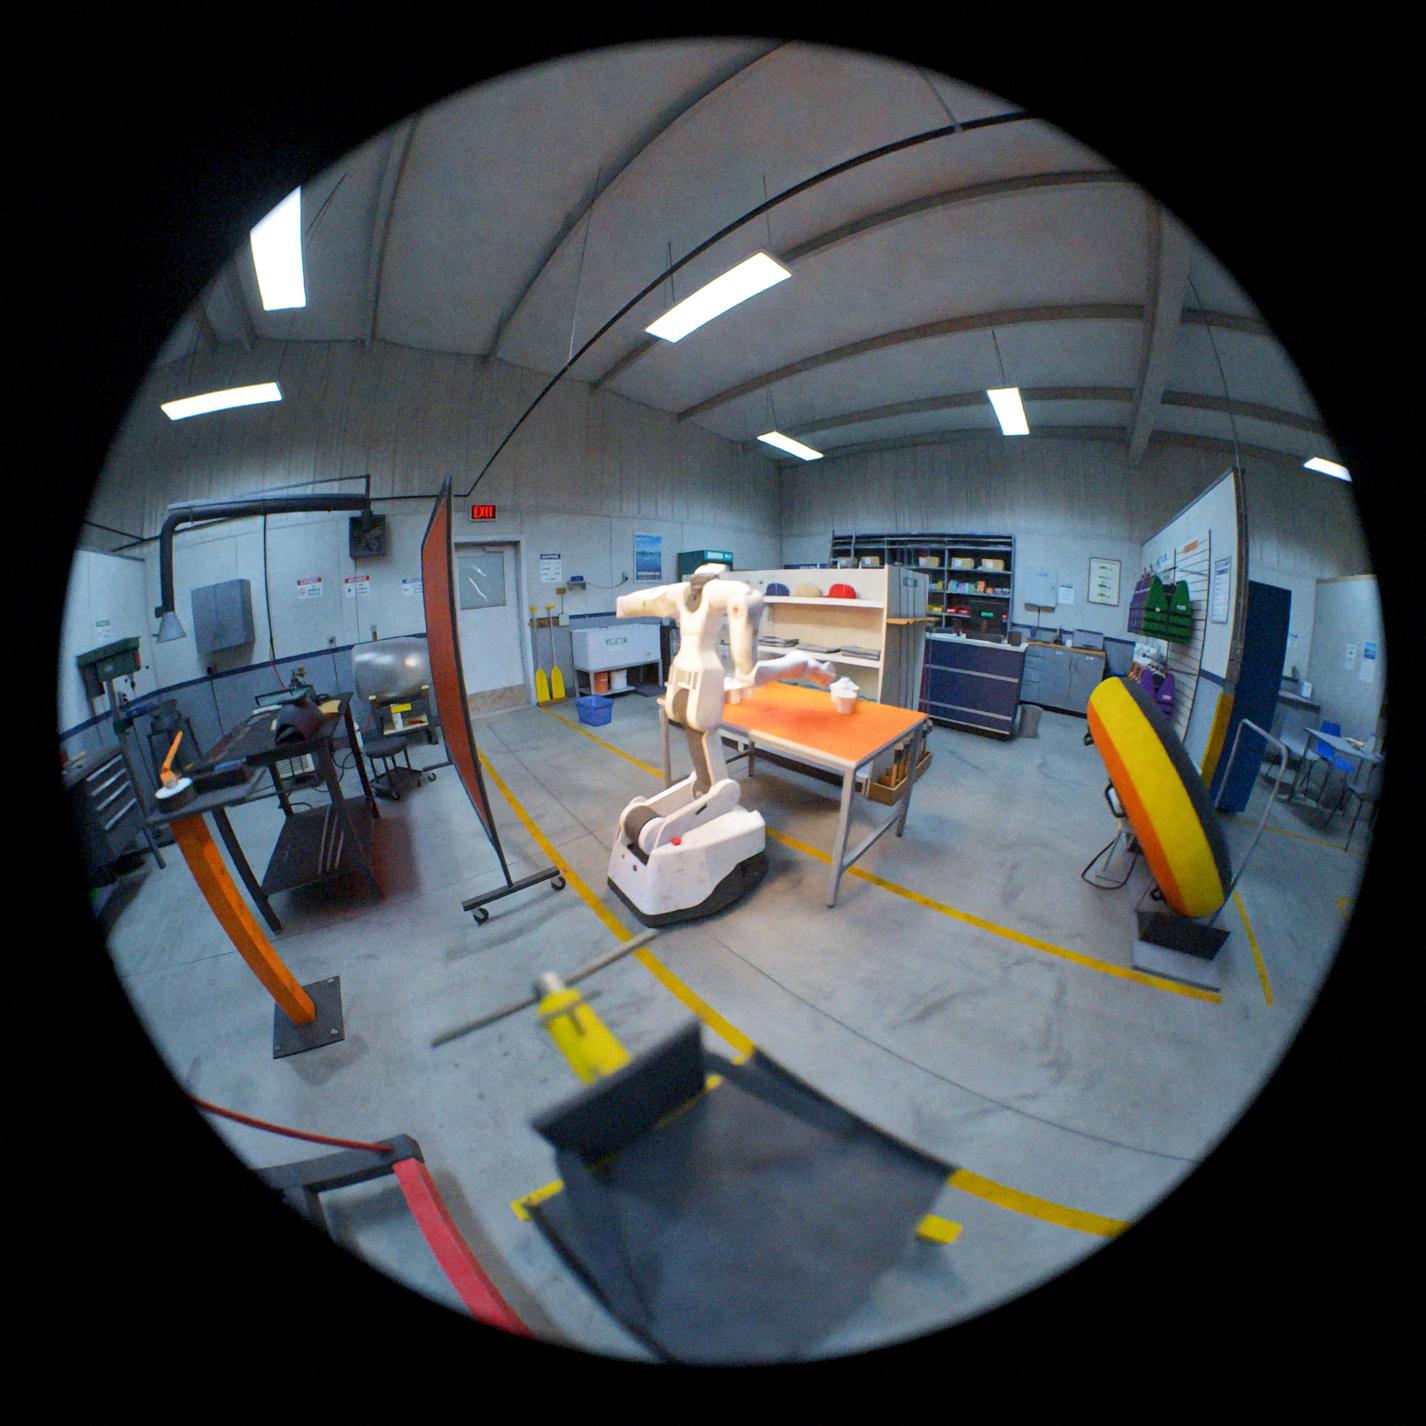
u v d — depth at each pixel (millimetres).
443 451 3266
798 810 2421
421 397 2873
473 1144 527
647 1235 188
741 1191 253
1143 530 3150
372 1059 657
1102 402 2579
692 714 1499
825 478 6546
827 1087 807
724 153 992
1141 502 3057
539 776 2851
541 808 2400
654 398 4680
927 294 2115
